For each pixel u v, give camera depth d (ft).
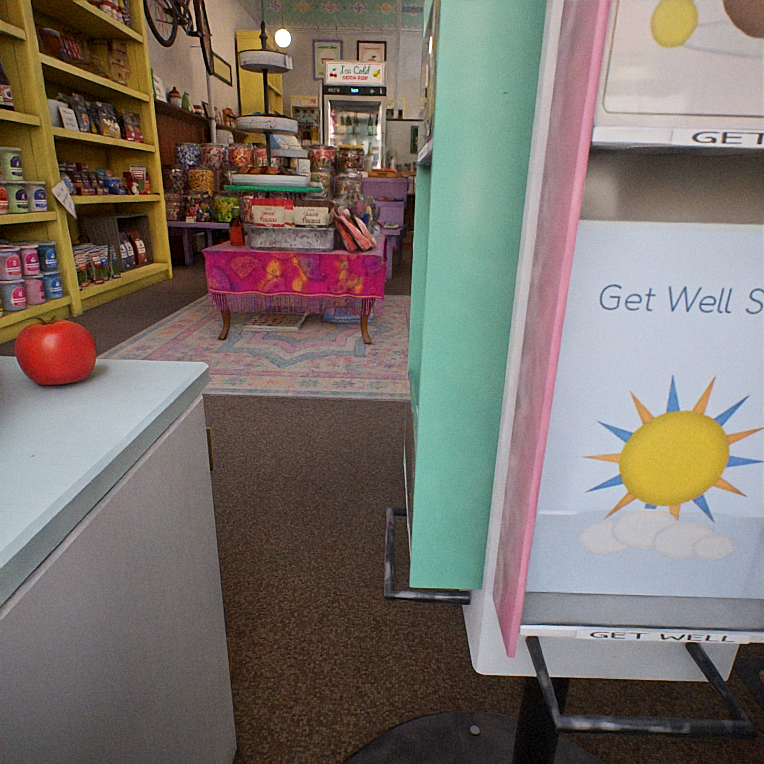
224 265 7.568
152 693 1.372
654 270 0.683
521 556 0.754
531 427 0.720
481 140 0.704
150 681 1.358
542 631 0.796
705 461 0.775
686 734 0.804
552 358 0.651
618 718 0.813
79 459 1.106
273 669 2.606
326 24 26.957
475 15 0.656
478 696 2.495
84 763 1.059
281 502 3.989
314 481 4.287
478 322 0.787
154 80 14.894
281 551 3.452
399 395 6.084
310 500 4.025
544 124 0.684
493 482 0.880
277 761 2.189
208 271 7.618
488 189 0.724
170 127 15.961
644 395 0.741
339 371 6.830
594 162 0.696
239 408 5.657
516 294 0.768
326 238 7.509
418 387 1.300
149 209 12.750
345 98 18.962
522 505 0.754
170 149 16.011
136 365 1.687
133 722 1.269
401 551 3.483
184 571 1.573
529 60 0.671
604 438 0.765
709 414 0.750
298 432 5.139
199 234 18.249
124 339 8.043
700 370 0.728
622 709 2.451
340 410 5.677
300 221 7.472
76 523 1.007
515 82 0.680
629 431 0.760
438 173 0.718
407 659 2.682
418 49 27.274
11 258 7.709
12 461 1.091
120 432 1.230
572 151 0.589
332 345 7.956
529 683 1.311
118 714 1.193
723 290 0.690
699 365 0.725
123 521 1.191
